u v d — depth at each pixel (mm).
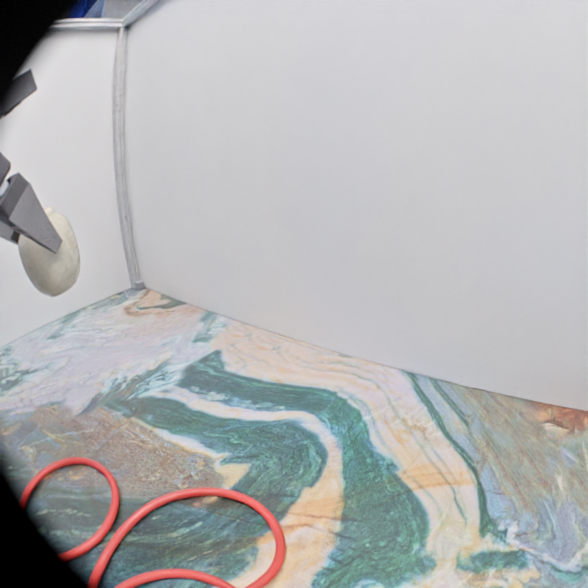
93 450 265
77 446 263
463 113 300
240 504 241
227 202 485
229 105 429
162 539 193
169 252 606
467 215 332
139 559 169
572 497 226
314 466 287
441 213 344
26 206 155
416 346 408
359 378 415
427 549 204
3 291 418
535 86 258
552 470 259
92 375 387
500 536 206
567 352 321
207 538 204
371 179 369
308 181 407
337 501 251
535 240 307
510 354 354
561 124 259
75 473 229
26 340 452
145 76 507
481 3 247
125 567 157
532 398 355
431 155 329
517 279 327
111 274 656
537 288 319
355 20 311
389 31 300
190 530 208
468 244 341
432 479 270
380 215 378
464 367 386
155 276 664
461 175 322
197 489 242
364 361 449
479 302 354
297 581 179
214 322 552
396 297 400
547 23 226
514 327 343
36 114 405
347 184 384
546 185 285
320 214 414
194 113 467
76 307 583
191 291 604
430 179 338
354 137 361
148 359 439
